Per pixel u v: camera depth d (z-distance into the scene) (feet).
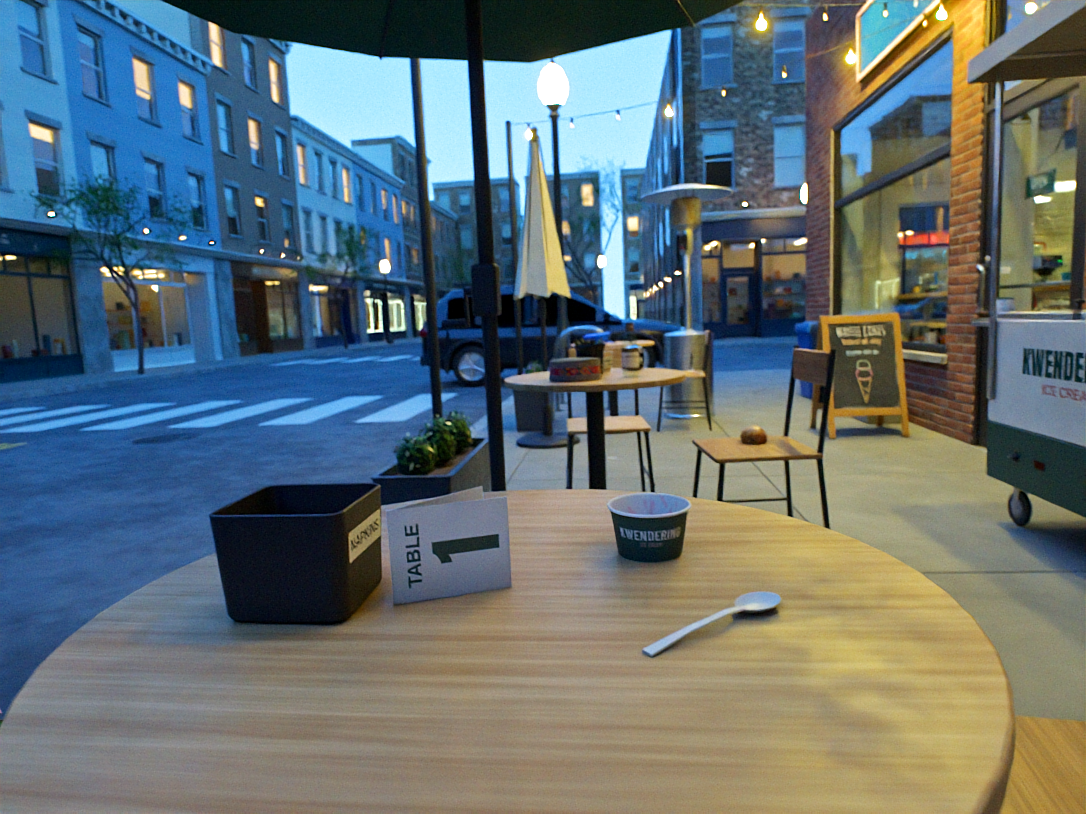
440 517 1.826
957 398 15.335
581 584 1.903
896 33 17.574
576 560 2.093
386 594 1.894
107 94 67.021
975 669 1.362
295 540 1.674
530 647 1.549
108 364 66.003
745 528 2.323
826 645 1.492
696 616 1.668
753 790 1.051
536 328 37.156
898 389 16.160
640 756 1.146
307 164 111.146
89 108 64.511
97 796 1.101
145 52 72.597
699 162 72.166
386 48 8.049
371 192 142.599
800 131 71.320
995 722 1.187
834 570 1.915
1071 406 7.867
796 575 1.893
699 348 19.860
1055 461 8.193
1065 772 2.343
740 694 1.318
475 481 9.487
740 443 8.495
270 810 1.054
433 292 11.524
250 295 93.590
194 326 84.193
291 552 1.682
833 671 1.384
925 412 16.988
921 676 1.348
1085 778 2.307
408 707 1.327
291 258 104.715
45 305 64.174
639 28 7.650
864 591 1.764
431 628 1.669
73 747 1.237
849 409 16.222
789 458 7.691
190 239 79.703
